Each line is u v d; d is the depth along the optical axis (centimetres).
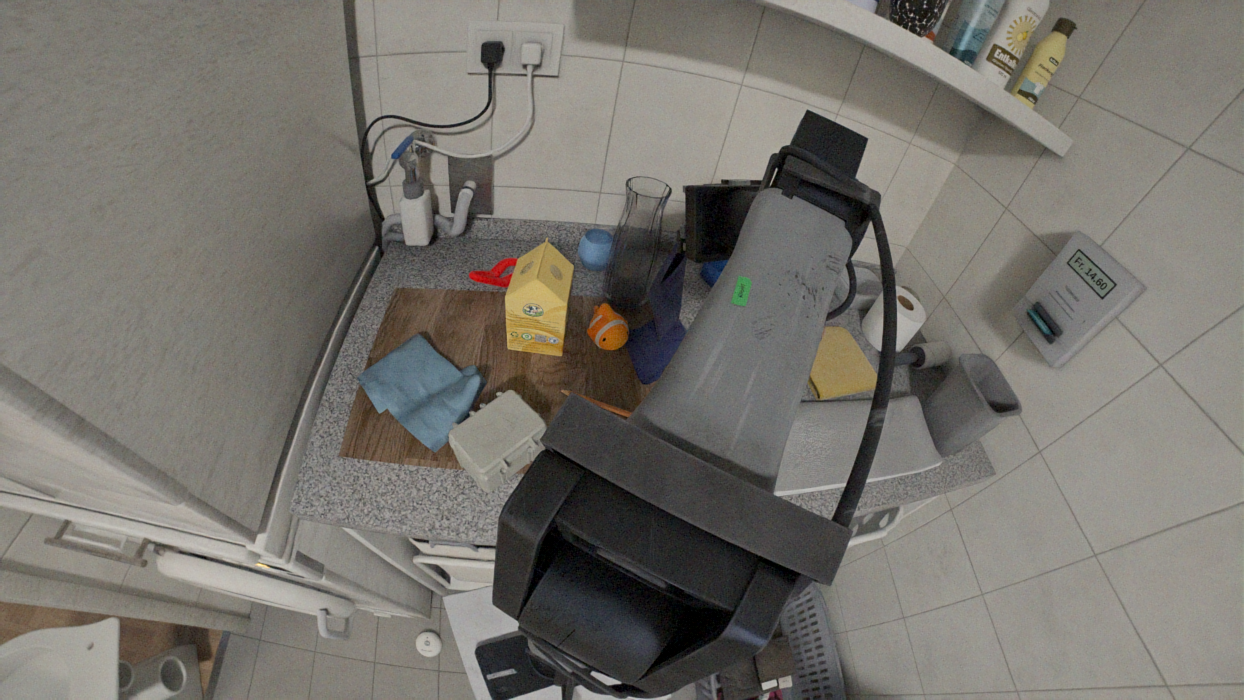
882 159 70.9
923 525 75.4
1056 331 45.3
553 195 74.3
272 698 68.4
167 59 17.8
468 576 94.1
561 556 15.5
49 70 10.7
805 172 21.2
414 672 86.2
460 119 60.8
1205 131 25.3
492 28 49.1
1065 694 34.8
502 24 48.8
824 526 10.5
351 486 41.6
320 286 50.7
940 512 71.3
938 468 57.5
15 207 10.5
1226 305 24.9
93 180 14.7
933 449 57.9
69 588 34.8
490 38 50.0
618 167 71.3
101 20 12.5
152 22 15.7
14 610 53.1
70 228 13.7
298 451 44.5
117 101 15.1
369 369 50.8
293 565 39.2
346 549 55.3
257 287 35.5
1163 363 31.9
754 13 50.9
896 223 83.3
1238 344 23.7
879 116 63.8
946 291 76.2
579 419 12.3
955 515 67.0
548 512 11.1
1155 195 32.1
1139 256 35.0
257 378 36.1
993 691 46.1
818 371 65.7
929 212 80.2
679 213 79.7
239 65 25.4
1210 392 26.2
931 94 59.2
